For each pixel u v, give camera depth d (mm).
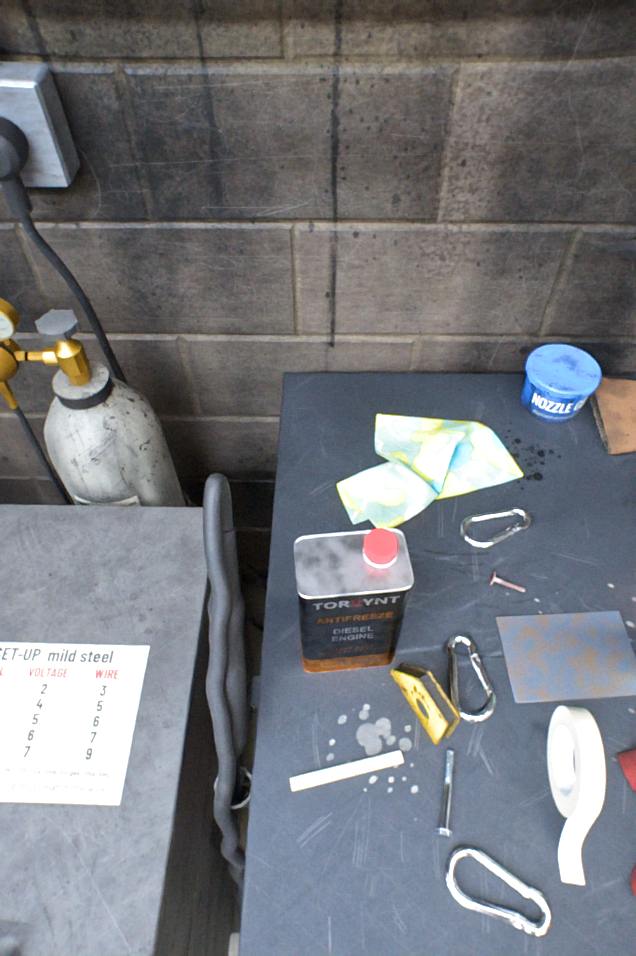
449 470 885
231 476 1366
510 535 813
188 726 778
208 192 852
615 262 919
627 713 681
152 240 913
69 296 996
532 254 914
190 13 689
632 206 850
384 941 563
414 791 637
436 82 735
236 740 635
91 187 850
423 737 669
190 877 795
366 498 853
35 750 747
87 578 888
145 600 866
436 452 876
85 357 865
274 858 603
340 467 894
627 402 928
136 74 737
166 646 825
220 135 791
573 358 921
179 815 731
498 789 637
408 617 753
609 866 596
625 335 1029
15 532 937
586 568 790
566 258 920
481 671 700
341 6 679
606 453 903
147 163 822
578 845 598
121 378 1045
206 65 730
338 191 846
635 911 578
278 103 759
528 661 715
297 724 679
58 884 666
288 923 571
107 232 904
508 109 757
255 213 874
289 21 693
